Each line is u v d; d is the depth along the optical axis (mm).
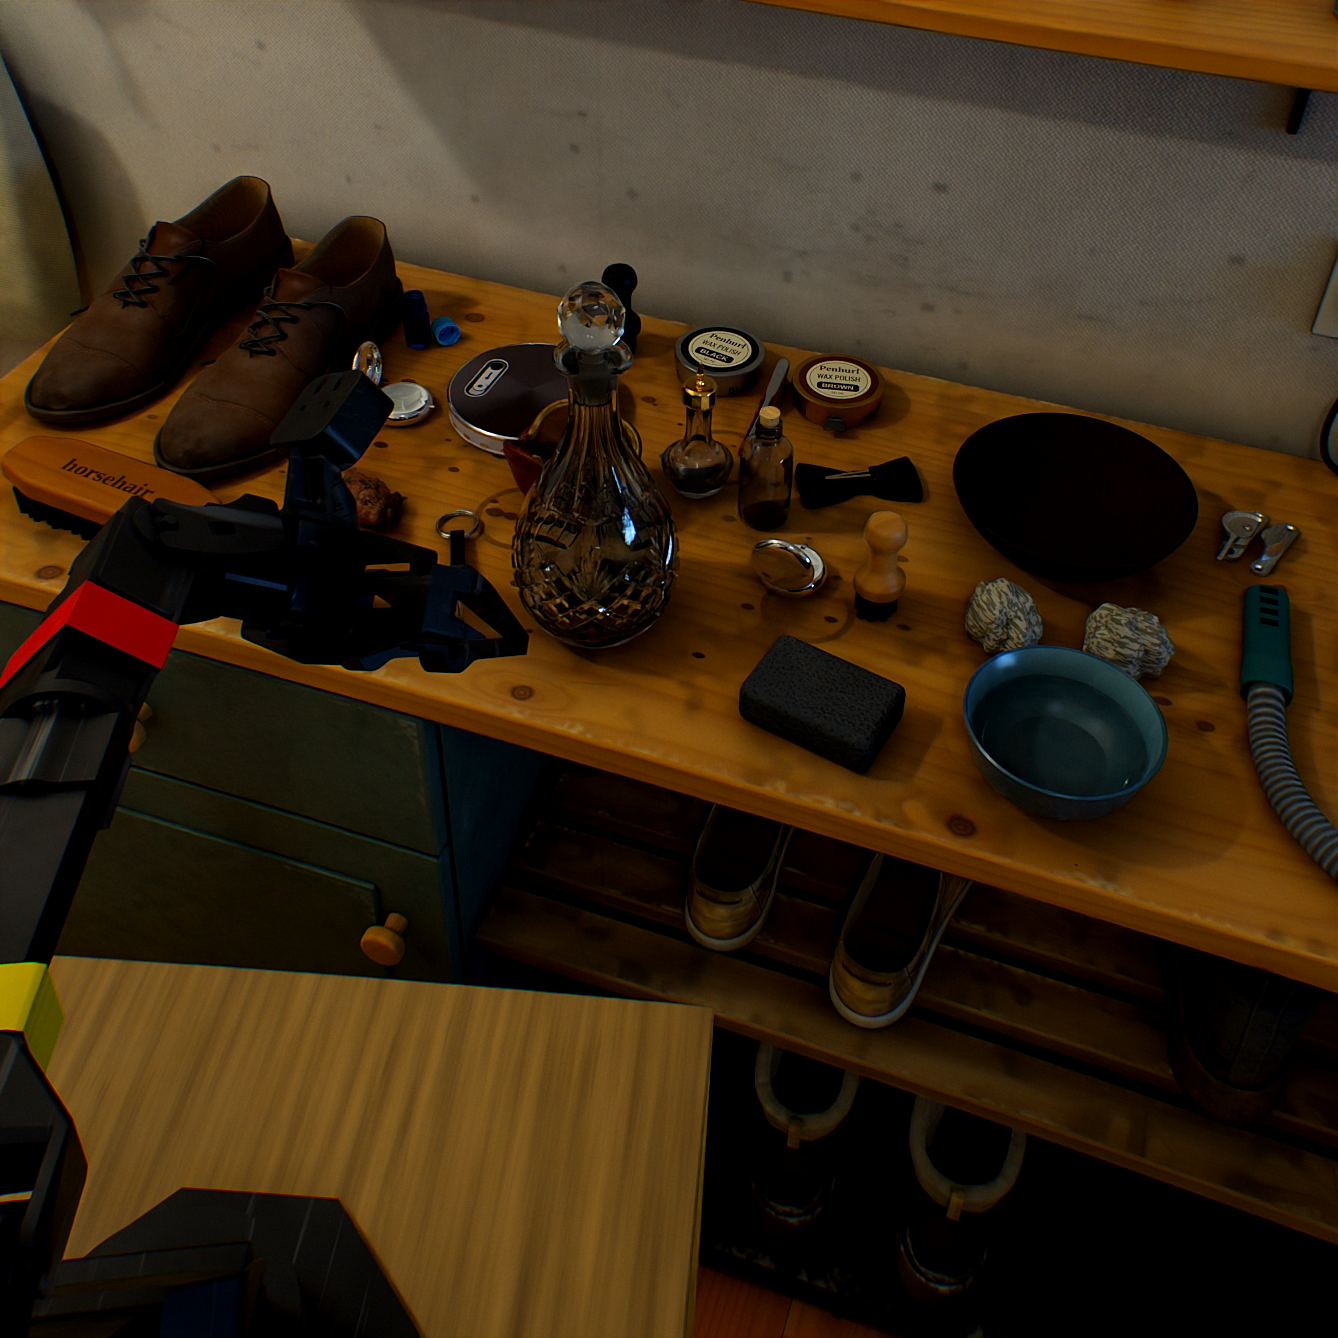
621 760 964
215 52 1366
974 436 1151
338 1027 914
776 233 1287
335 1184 843
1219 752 976
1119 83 1116
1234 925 875
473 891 1189
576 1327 792
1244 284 1179
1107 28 930
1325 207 1123
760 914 1211
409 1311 795
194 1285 637
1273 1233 1462
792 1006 1170
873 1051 1144
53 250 1474
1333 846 896
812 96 1201
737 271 1323
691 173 1279
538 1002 931
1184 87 1103
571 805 1312
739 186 1272
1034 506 1161
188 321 1258
